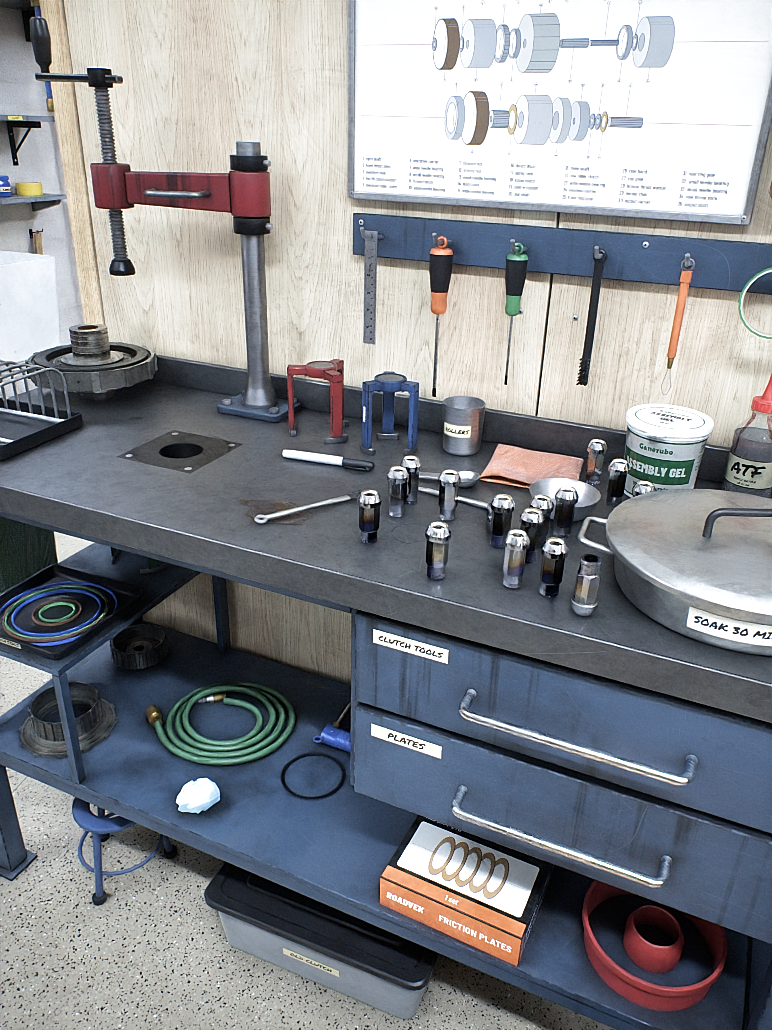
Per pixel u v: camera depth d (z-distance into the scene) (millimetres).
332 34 1120
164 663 1608
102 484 1056
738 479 1022
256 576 916
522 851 931
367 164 1159
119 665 1565
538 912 1117
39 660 1231
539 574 873
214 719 1462
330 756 1381
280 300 1321
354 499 1029
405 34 1069
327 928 1306
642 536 824
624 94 991
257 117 1214
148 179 1187
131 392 1416
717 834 810
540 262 1106
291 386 1214
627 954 1064
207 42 1201
